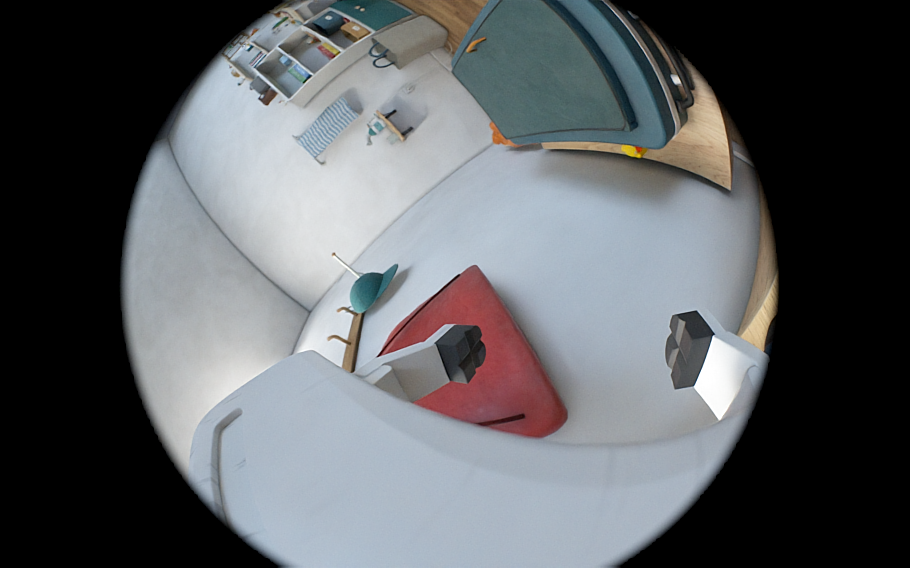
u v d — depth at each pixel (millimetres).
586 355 224
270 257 1679
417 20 552
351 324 813
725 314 76
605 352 207
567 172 524
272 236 1574
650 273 209
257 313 1447
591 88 144
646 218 253
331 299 1603
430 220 1068
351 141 1338
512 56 191
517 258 440
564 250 362
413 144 1478
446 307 336
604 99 143
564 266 340
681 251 173
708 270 120
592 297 267
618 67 80
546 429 144
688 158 147
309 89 824
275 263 1731
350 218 1718
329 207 1610
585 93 162
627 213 293
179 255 640
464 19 475
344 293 1360
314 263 1859
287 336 1662
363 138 1351
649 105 93
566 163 563
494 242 539
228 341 990
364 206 1690
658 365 141
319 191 1503
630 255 251
